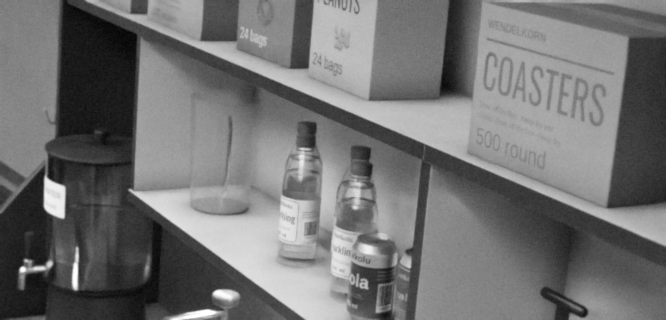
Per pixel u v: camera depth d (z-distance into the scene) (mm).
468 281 1598
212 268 2651
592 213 1274
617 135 1277
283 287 1925
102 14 2453
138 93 2325
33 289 2755
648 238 1203
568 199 1320
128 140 2613
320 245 2143
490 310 1630
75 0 2586
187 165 2412
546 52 1359
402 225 2024
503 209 1598
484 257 1602
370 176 1865
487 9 1441
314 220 2010
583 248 1652
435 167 1526
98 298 2525
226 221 2233
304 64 1960
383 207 2070
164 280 2882
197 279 2721
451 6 1879
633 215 1278
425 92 1792
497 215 1595
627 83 1266
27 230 2714
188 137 2399
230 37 2165
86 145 2527
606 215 1270
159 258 2895
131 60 2739
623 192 1303
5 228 2688
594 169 1306
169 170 2396
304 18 1939
